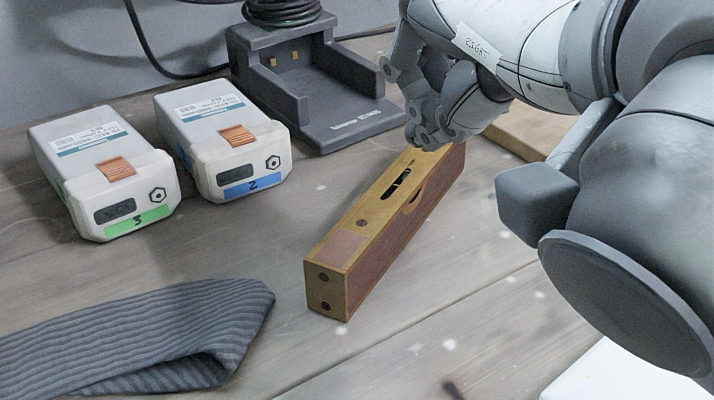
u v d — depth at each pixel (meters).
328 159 0.591
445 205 0.532
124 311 0.433
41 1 0.625
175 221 0.523
